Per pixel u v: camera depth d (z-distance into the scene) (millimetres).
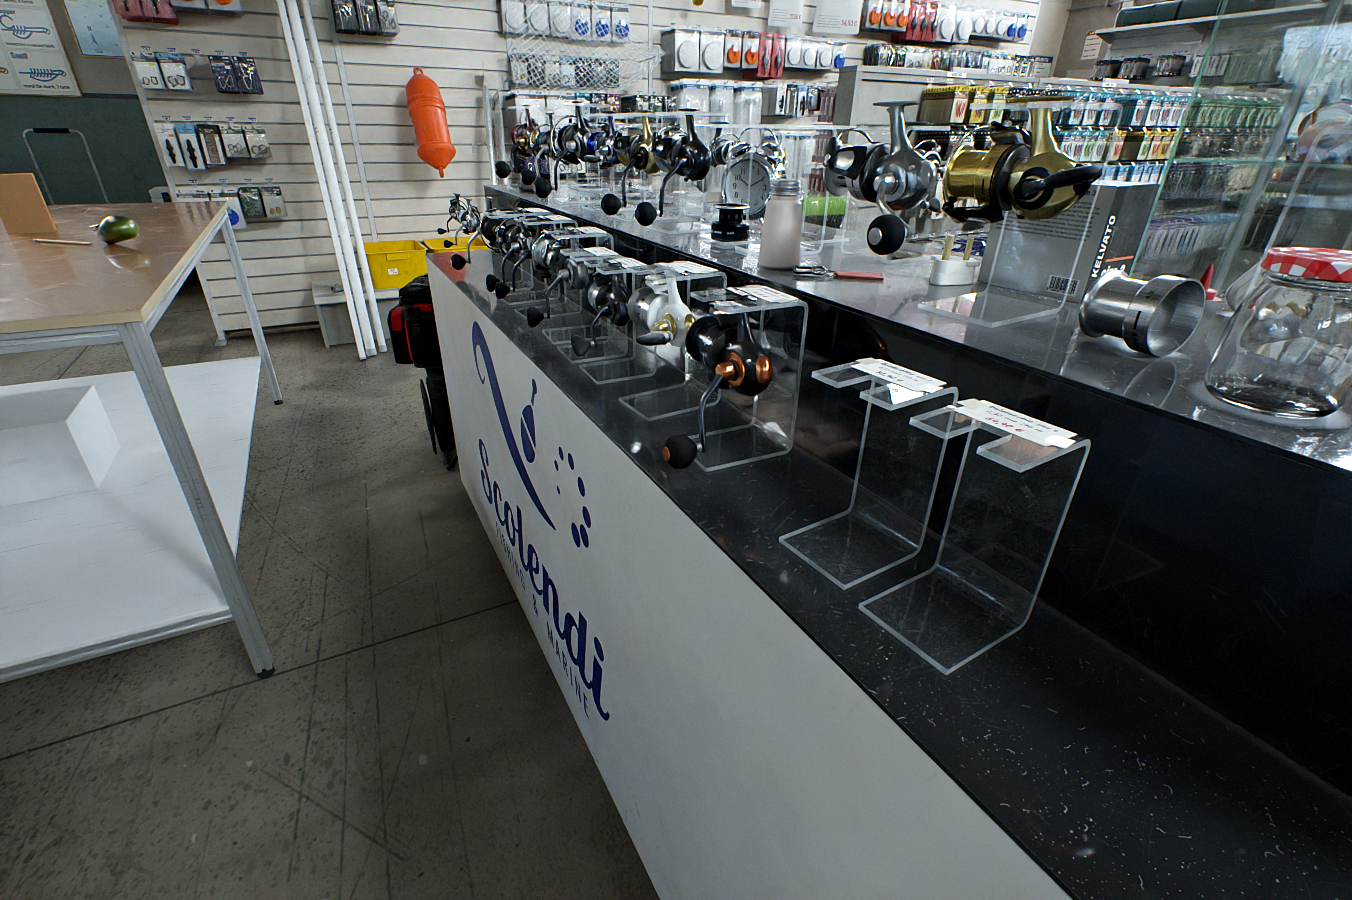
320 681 1492
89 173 4550
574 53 3809
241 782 1264
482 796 1242
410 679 1500
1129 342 535
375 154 3763
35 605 1379
